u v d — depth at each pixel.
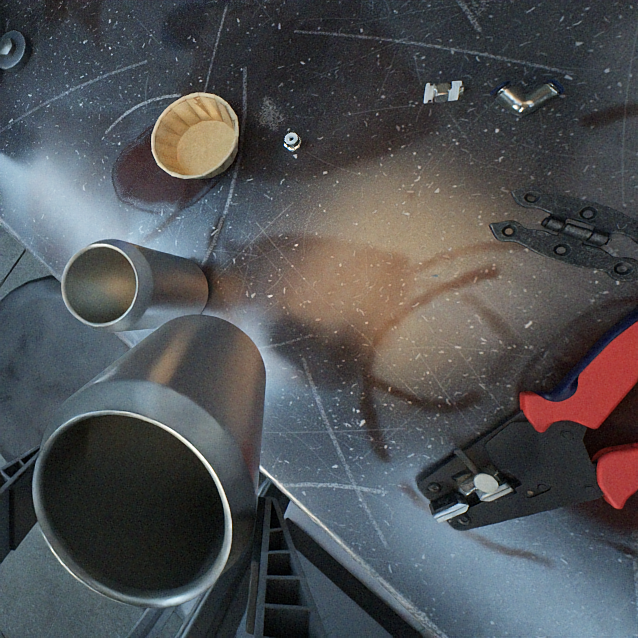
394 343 0.397
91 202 0.545
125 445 0.245
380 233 0.405
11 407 0.841
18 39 0.590
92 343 0.767
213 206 0.476
